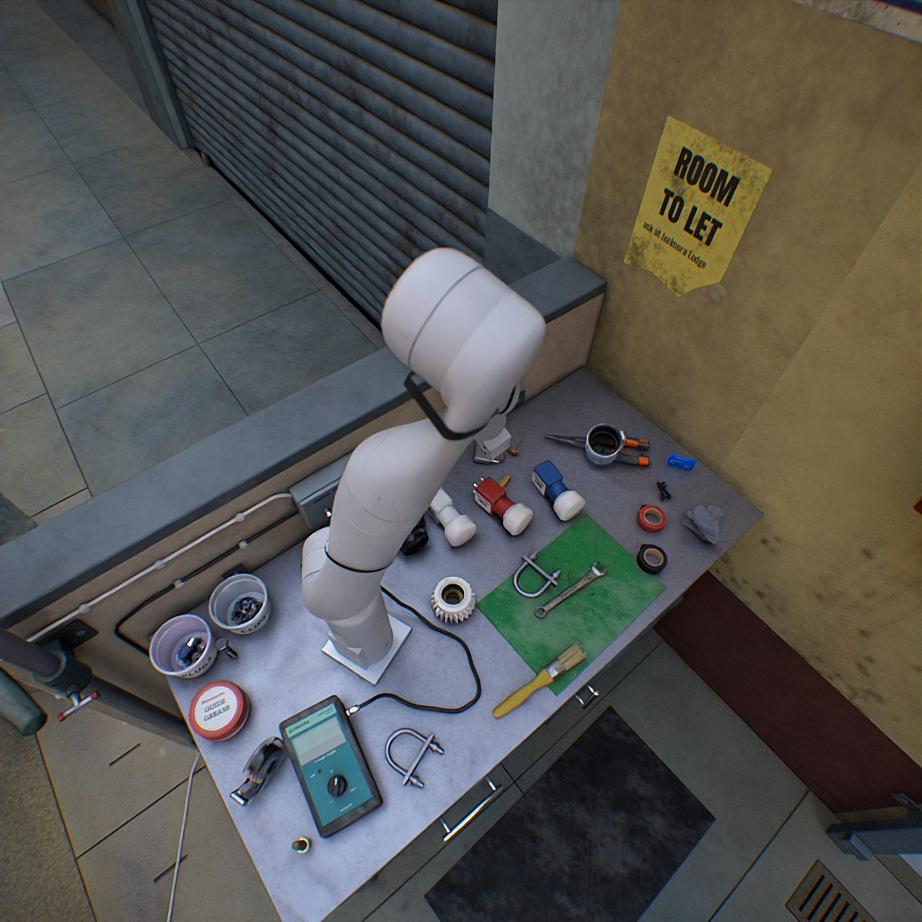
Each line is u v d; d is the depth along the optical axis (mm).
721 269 943
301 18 1753
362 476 500
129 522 809
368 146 1832
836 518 1007
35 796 1453
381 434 513
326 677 918
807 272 828
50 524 803
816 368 894
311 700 896
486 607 995
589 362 1362
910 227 690
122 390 2324
